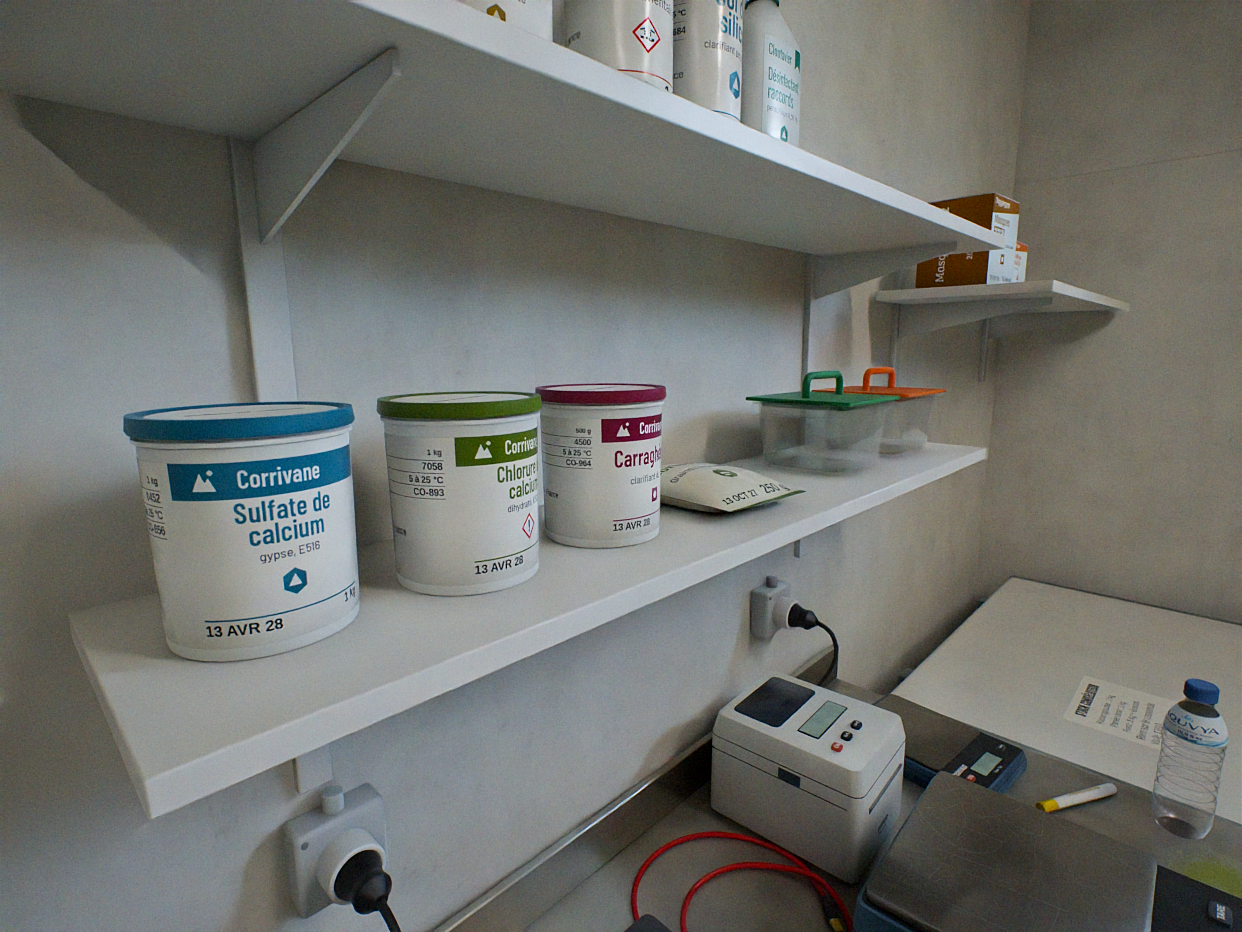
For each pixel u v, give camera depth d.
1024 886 0.623
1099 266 1.679
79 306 0.400
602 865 0.799
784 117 0.657
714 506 0.584
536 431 0.449
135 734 0.272
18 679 0.400
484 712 0.666
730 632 0.993
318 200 0.493
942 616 1.777
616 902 0.750
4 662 0.394
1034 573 1.876
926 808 0.729
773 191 0.593
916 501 1.521
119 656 0.342
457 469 0.404
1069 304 1.333
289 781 0.529
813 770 0.780
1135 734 1.098
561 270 0.671
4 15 0.273
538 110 0.387
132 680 0.317
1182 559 1.639
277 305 0.470
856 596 1.329
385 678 0.317
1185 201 1.549
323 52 0.309
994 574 1.951
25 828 0.411
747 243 0.905
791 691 0.921
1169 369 1.609
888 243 0.901
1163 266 1.592
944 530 1.700
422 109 0.384
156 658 0.339
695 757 0.923
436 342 0.578
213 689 0.308
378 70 0.314
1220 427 1.557
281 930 0.538
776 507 0.647
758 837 0.848
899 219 0.729
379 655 0.341
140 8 0.268
